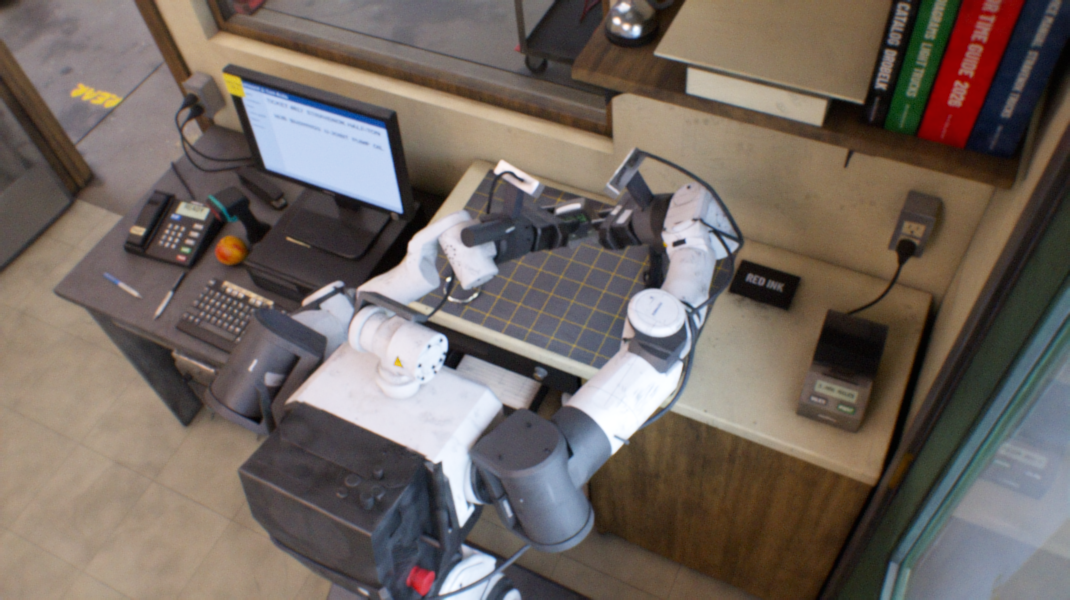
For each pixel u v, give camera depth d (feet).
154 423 9.234
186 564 8.285
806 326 5.683
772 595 7.190
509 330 5.859
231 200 6.892
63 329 10.084
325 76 6.966
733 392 5.446
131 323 6.937
